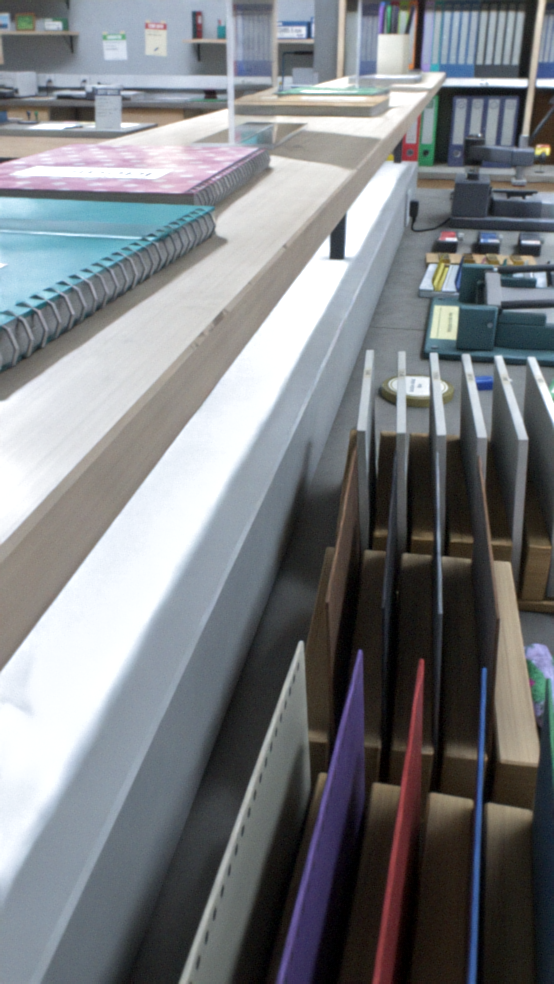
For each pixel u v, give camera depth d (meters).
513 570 0.743
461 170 4.118
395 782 0.525
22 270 0.281
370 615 0.632
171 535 0.639
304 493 0.922
